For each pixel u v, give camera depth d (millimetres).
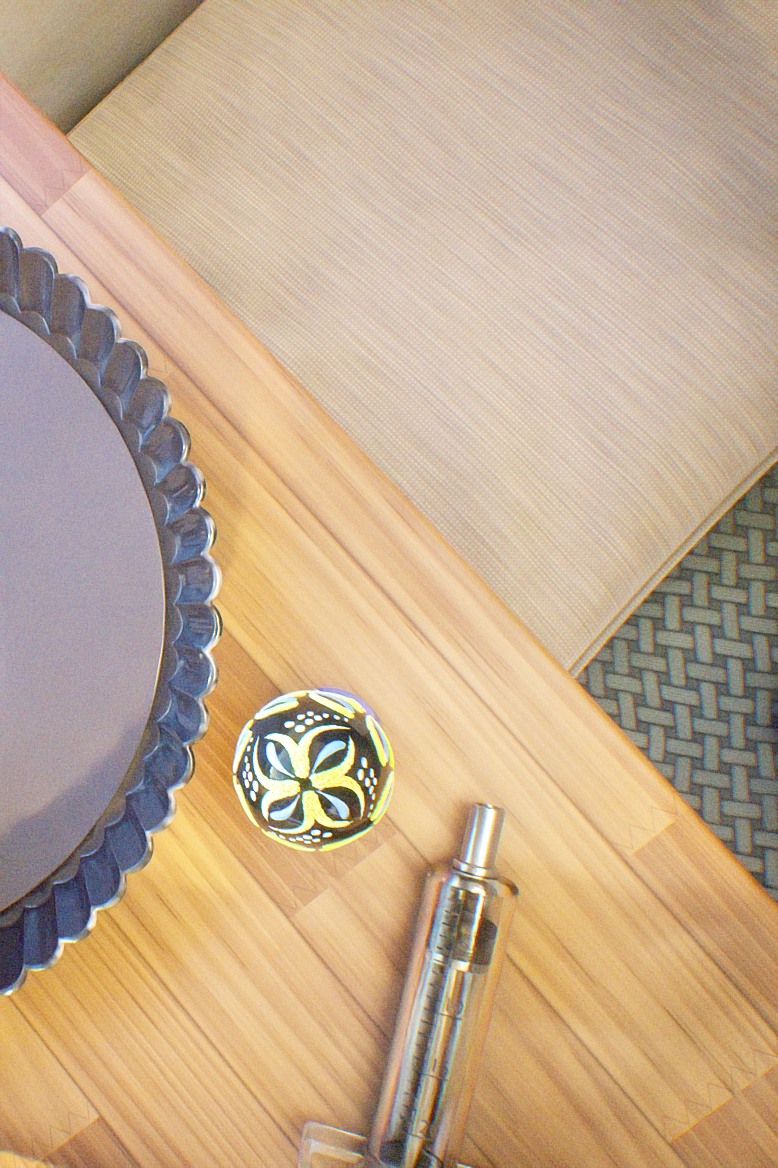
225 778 409
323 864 399
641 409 549
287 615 406
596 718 379
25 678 428
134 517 420
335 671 401
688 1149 365
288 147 613
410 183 597
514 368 568
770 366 540
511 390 567
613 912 374
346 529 402
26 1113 421
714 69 552
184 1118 407
